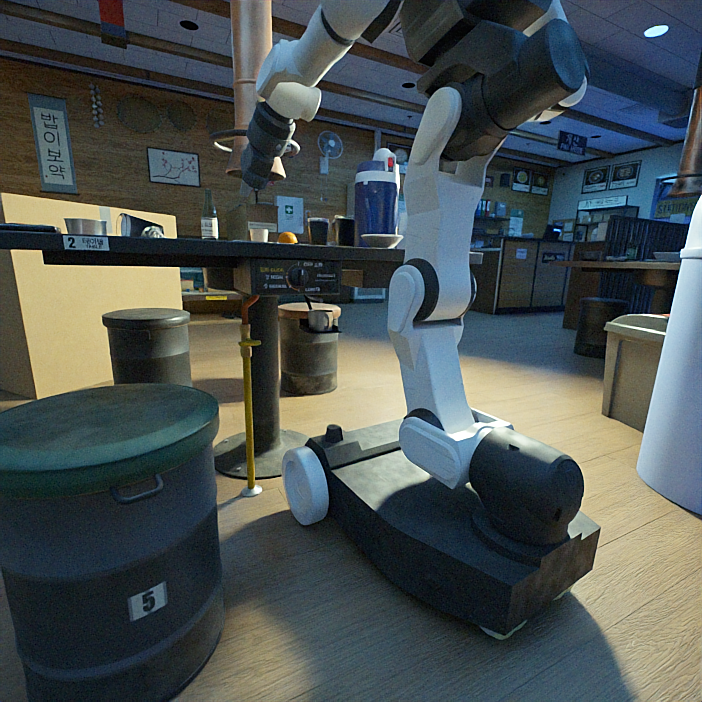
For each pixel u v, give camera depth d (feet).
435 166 2.610
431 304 2.841
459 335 3.264
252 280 2.973
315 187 19.945
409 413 3.186
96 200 16.013
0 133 14.297
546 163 26.373
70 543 1.672
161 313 5.387
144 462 1.701
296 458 3.351
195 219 17.806
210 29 11.955
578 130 19.828
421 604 2.699
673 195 7.832
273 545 3.211
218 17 11.340
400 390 7.156
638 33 11.485
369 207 4.072
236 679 2.184
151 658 1.955
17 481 1.538
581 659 2.354
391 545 2.667
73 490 1.582
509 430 2.691
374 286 4.186
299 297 20.882
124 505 1.725
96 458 1.617
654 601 2.781
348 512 3.112
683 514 3.782
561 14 2.997
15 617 1.836
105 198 16.133
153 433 1.807
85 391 2.302
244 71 3.625
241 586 2.802
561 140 17.428
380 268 4.170
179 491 1.916
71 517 1.645
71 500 1.629
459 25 2.437
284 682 2.176
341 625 2.526
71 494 1.585
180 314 5.517
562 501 2.274
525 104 2.218
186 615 2.068
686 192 7.337
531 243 18.232
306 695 2.115
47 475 1.545
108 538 1.721
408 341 2.973
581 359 9.975
